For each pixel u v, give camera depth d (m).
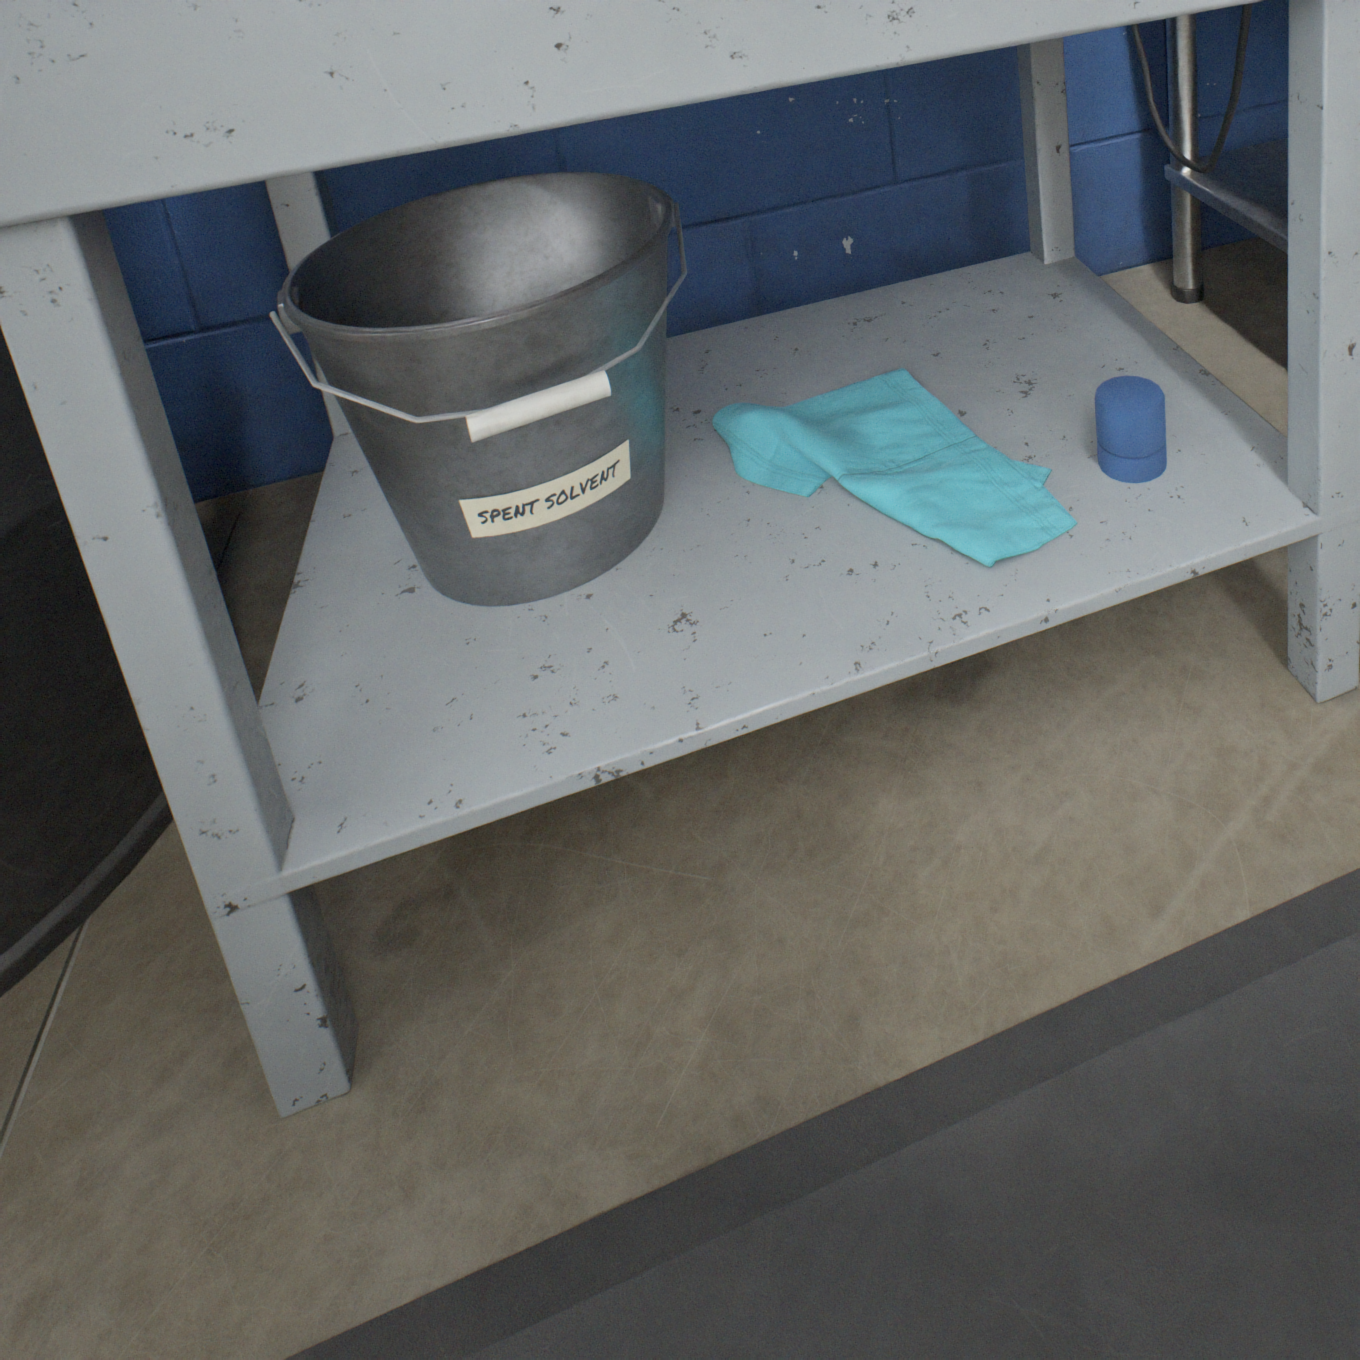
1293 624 0.900
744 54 0.600
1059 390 1.030
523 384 0.752
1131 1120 0.622
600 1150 0.640
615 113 0.585
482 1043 0.700
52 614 0.790
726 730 0.708
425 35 0.545
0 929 0.756
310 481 1.293
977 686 0.932
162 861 0.840
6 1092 0.695
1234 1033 0.659
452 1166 0.639
